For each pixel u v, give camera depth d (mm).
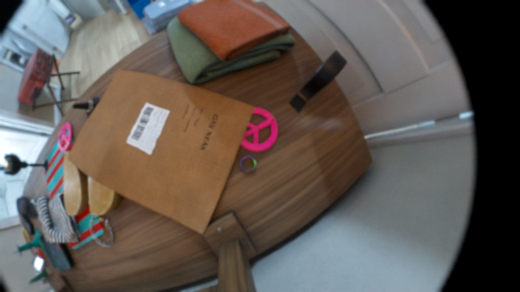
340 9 187
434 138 92
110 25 1153
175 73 230
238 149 218
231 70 220
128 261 218
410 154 148
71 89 1117
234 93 229
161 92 225
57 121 1019
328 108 228
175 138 221
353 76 312
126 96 222
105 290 213
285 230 221
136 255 219
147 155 216
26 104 538
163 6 933
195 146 222
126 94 223
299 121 227
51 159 222
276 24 164
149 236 220
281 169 225
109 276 215
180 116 223
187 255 219
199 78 220
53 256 209
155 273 217
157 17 950
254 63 219
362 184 225
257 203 223
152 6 937
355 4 138
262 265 213
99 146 192
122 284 215
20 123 479
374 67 221
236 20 167
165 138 222
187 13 167
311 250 180
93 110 225
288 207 222
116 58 1124
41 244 201
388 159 208
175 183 218
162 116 223
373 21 132
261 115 228
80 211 199
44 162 212
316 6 242
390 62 164
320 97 229
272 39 184
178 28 193
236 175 224
